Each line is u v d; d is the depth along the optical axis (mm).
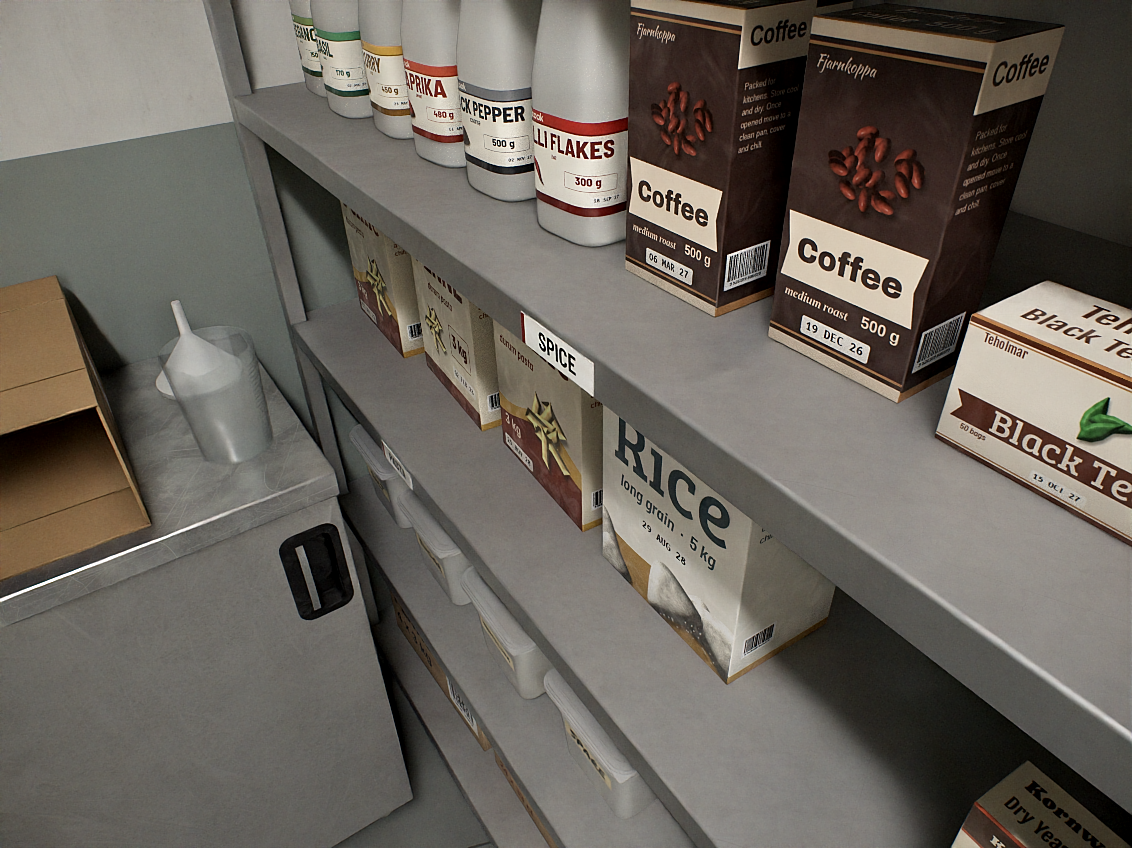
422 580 1354
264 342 1386
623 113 591
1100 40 605
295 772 1291
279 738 1232
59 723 999
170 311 1273
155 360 1273
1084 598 333
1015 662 312
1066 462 368
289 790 1304
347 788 1386
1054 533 365
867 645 755
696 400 462
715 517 646
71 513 968
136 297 1234
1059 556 353
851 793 638
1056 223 678
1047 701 306
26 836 1054
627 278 597
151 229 1200
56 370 906
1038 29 361
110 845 1144
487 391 1024
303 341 1276
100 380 1176
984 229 415
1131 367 340
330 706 1262
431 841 1549
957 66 358
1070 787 637
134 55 1085
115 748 1066
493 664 1209
